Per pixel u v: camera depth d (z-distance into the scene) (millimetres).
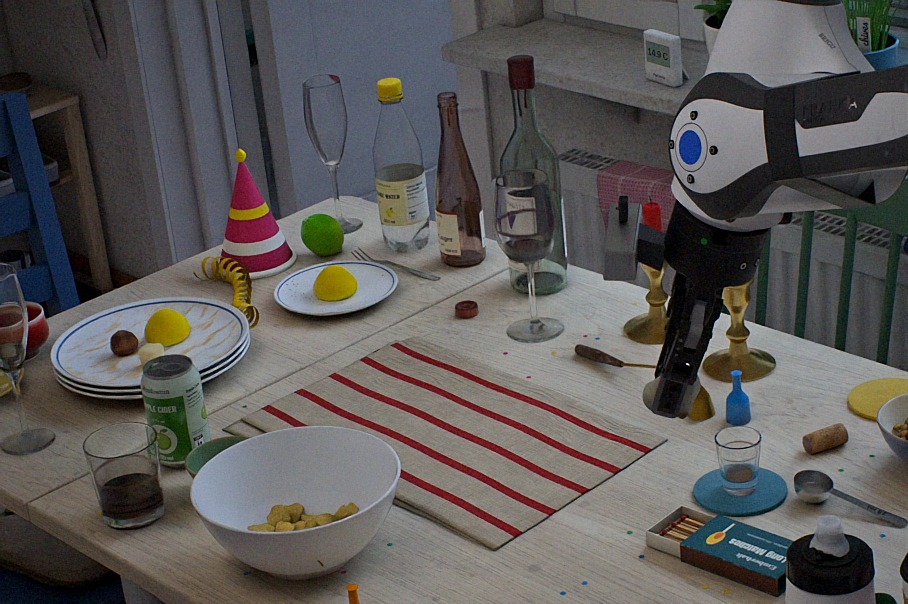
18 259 4337
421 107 4570
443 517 2046
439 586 1938
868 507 1975
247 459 2056
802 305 2569
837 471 2061
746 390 2240
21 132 2794
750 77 1347
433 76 4569
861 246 2766
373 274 2605
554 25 3245
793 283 2884
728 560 1892
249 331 2508
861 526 1962
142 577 2021
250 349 2460
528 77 2417
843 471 2060
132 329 2489
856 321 2822
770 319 2950
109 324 2498
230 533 1903
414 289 2574
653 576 1918
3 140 2786
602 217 3138
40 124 4544
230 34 4228
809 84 1281
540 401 2254
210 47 4195
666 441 2152
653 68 2937
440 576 1954
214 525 1913
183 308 2516
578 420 2206
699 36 3036
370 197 4524
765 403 2208
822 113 1269
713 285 1519
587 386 2285
